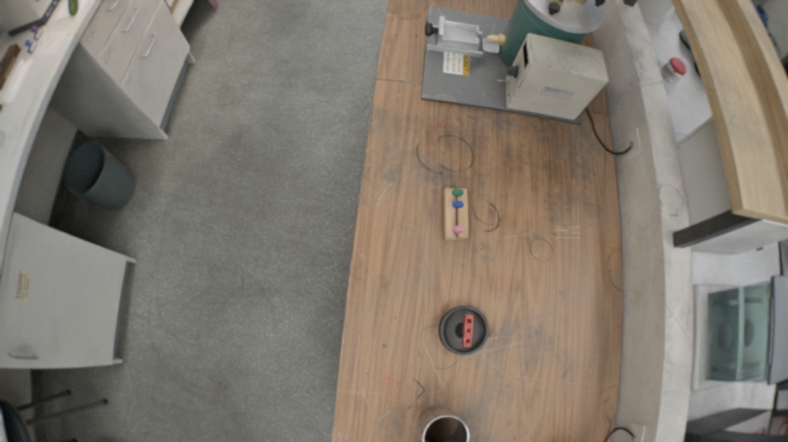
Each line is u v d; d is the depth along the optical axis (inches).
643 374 24.21
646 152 27.57
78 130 64.42
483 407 25.84
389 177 30.35
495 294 28.19
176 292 60.77
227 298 61.10
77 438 50.80
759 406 25.42
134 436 52.78
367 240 28.90
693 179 27.38
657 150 26.70
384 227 29.23
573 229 29.89
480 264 28.77
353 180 67.82
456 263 28.72
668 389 21.57
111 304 53.28
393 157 30.83
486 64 33.46
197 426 54.63
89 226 62.90
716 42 16.13
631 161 29.80
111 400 54.20
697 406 25.80
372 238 28.95
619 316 28.03
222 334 59.39
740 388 26.15
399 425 25.28
